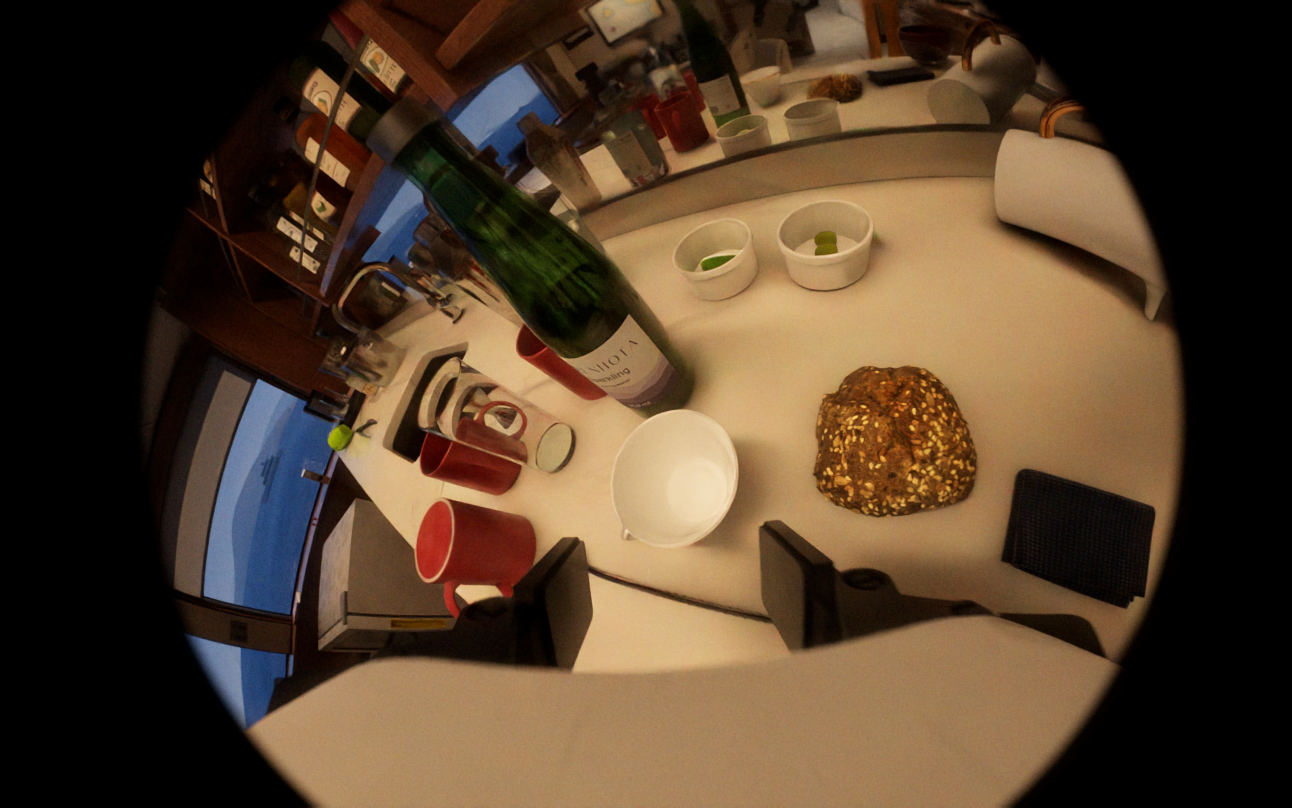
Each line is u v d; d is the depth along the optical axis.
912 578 0.162
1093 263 0.142
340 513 1.845
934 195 0.253
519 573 0.293
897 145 0.248
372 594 0.731
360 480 0.704
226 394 1.217
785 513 0.218
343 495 1.874
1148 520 0.071
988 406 0.173
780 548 0.080
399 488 0.539
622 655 0.226
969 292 0.205
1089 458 0.120
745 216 0.372
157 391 0.617
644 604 0.237
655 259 0.419
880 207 0.281
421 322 0.961
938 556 0.159
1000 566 0.136
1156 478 0.078
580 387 0.331
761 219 0.356
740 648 0.193
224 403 1.206
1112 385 0.119
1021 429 0.156
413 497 0.492
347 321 0.504
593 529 0.289
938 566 0.157
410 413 0.778
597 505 0.298
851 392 0.207
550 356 0.283
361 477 0.707
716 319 0.323
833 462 0.196
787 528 0.090
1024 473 0.139
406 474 0.543
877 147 0.260
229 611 1.023
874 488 0.173
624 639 0.232
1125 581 0.072
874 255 0.263
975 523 0.154
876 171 0.286
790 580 0.073
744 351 0.291
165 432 0.728
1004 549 0.135
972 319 0.198
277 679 1.187
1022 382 0.164
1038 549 0.118
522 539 0.300
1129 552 0.077
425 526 0.267
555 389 0.403
